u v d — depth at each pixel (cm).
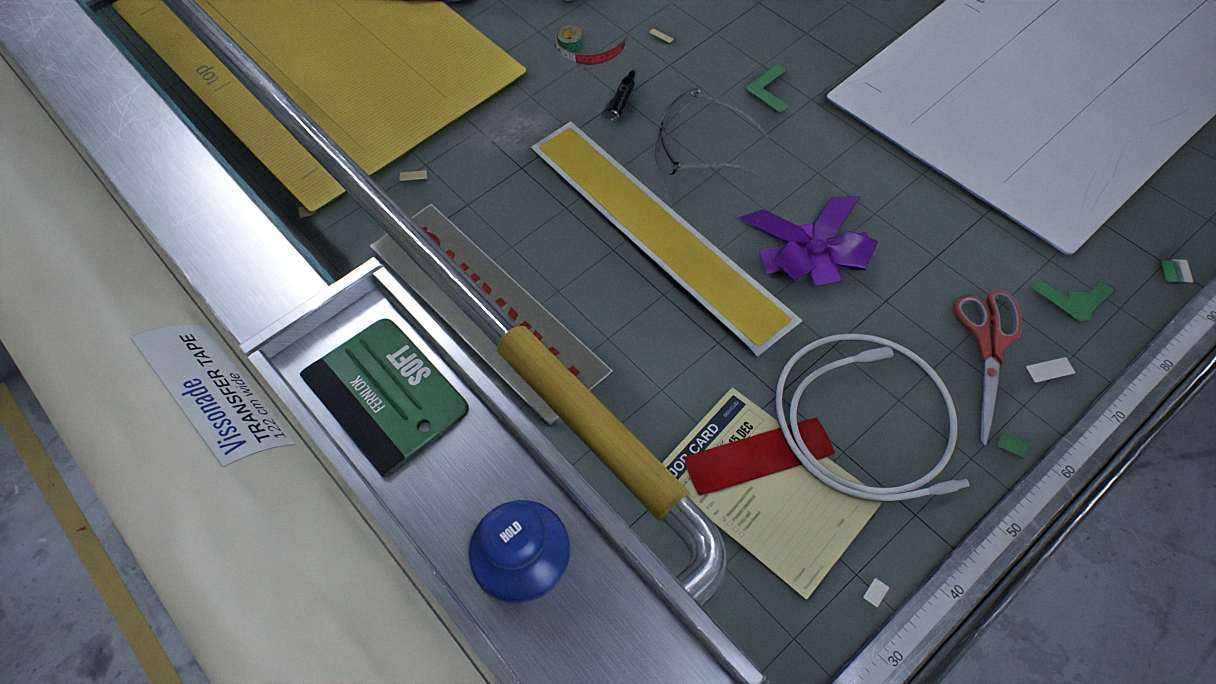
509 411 51.7
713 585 54.1
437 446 52.9
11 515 186.8
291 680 34.6
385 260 106.9
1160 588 168.6
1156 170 108.1
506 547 44.2
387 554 39.9
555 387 62.3
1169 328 97.5
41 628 174.3
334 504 40.4
